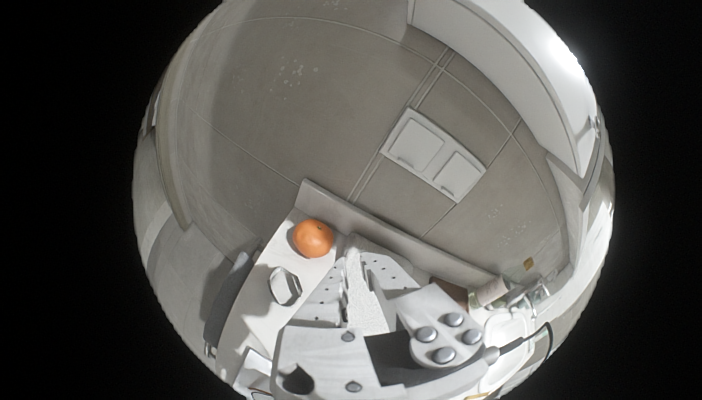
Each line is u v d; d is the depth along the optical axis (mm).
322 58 192
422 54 173
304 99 231
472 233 320
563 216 247
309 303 60
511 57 73
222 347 55
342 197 319
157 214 326
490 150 228
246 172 326
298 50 183
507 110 185
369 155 269
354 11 139
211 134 282
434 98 207
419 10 92
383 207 317
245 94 227
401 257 329
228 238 552
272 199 353
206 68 167
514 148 214
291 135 267
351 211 310
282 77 211
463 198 282
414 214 315
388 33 161
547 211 255
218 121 261
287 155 289
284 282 211
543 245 314
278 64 196
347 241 324
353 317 205
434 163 250
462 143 233
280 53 184
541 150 195
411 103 217
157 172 416
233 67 188
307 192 303
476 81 177
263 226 419
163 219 386
